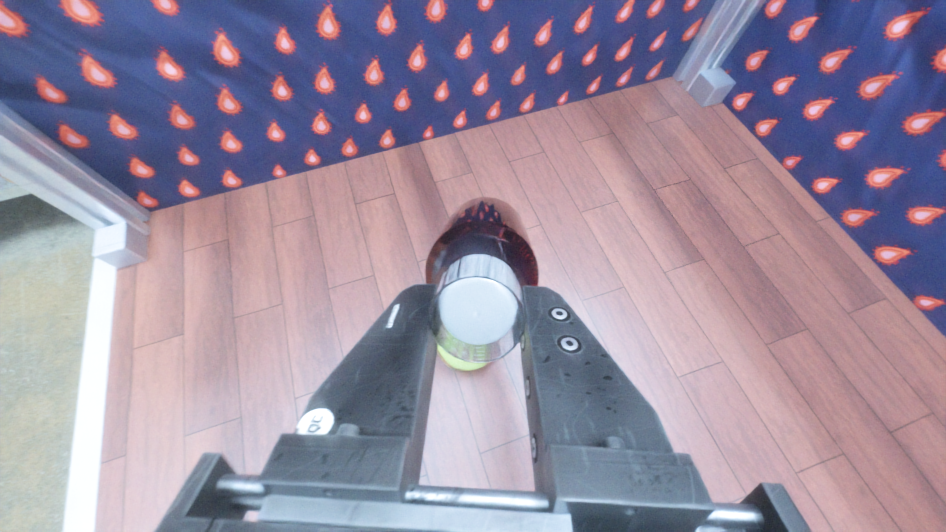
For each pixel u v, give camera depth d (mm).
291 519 86
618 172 516
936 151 372
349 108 459
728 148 532
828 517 336
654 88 590
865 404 378
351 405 109
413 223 483
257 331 422
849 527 333
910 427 368
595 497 81
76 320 1322
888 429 367
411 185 511
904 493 343
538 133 551
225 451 367
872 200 432
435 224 482
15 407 1194
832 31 422
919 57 364
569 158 528
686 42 547
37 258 1438
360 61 412
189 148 436
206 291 445
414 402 109
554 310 139
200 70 367
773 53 486
